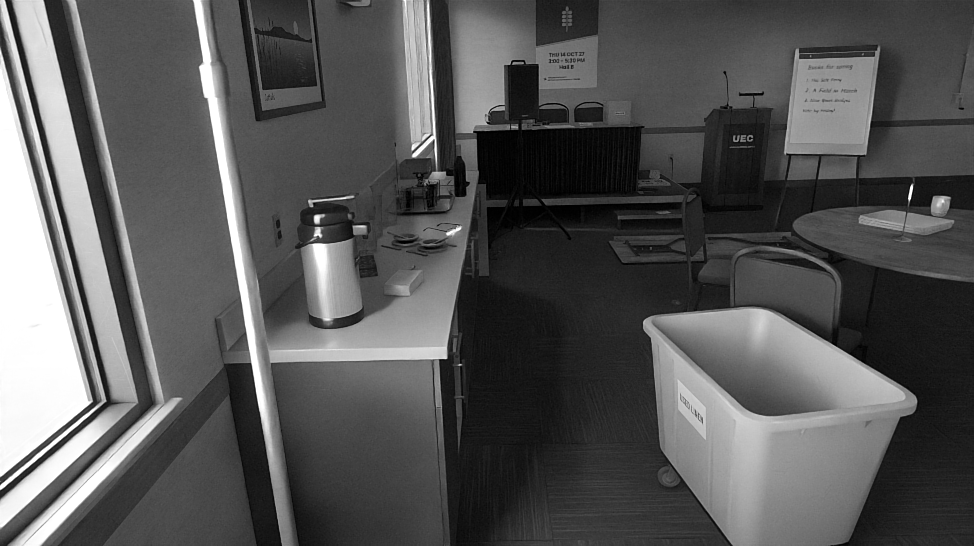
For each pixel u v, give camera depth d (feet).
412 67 20.588
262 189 6.677
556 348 12.386
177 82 4.953
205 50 3.795
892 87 26.378
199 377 5.197
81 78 3.915
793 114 19.949
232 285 5.876
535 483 8.345
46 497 3.551
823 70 19.484
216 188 5.592
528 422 9.804
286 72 7.451
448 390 6.449
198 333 5.198
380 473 5.982
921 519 7.469
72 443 3.973
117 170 4.147
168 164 4.789
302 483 6.033
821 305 7.837
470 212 10.858
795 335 7.409
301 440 5.878
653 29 25.799
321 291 5.887
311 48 8.483
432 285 7.153
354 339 5.746
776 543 6.208
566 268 17.378
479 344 12.681
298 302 6.745
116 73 4.162
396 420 5.793
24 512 3.387
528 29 25.874
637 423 9.679
